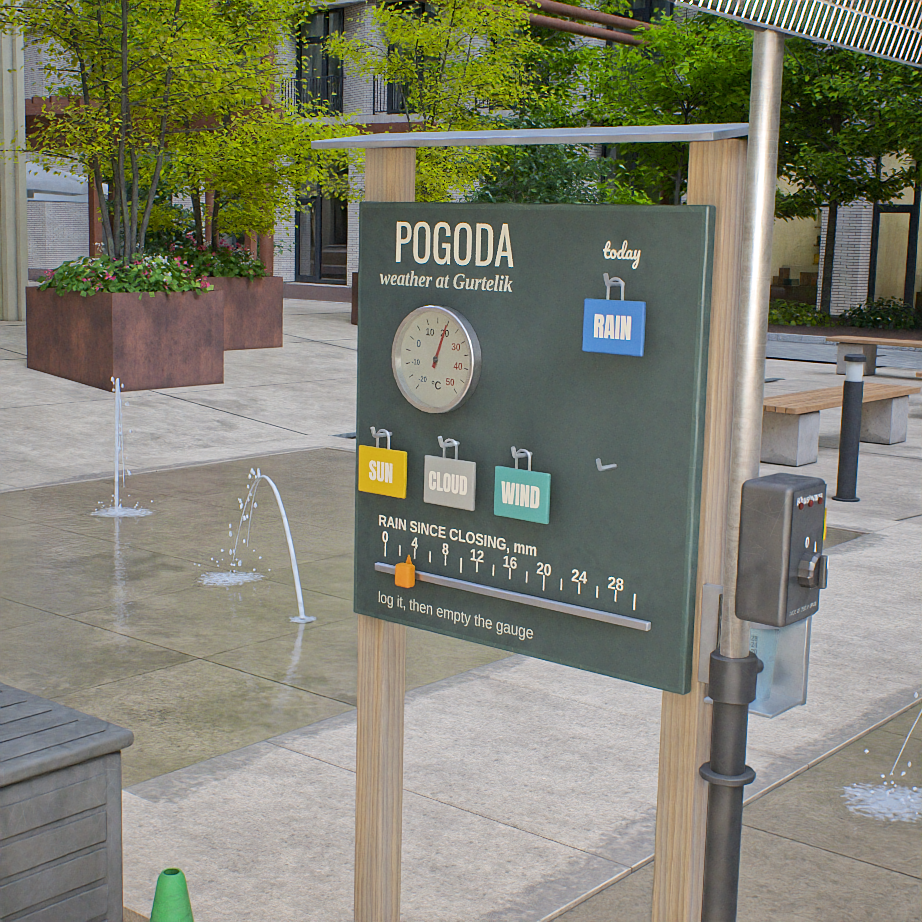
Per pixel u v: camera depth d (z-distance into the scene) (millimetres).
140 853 3547
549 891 3400
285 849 3591
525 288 2152
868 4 1608
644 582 2074
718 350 1993
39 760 2722
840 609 6062
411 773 4113
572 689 4908
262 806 3853
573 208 2084
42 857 2762
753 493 1510
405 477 2316
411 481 2335
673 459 2022
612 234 2047
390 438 2354
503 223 2166
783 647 1967
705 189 1973
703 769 1613
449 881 3438
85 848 2845
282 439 10462
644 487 2057
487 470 2234
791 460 10294
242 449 9949
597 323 2051
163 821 3740
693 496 2010
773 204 1510
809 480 1527
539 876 3477
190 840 3629
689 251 1972
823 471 10132
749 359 1529
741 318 1529
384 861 2517
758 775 4167
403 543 2360
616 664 2119
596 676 5059
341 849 3599
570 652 2170
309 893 3358
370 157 2350
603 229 2056
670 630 2055
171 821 3741
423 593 2344
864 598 6259
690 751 2082
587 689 4912
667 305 2003
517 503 2175
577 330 2102
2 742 2800
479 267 2203
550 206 2109
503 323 2185
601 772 4159
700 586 2043
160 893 2578
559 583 2170
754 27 1459
